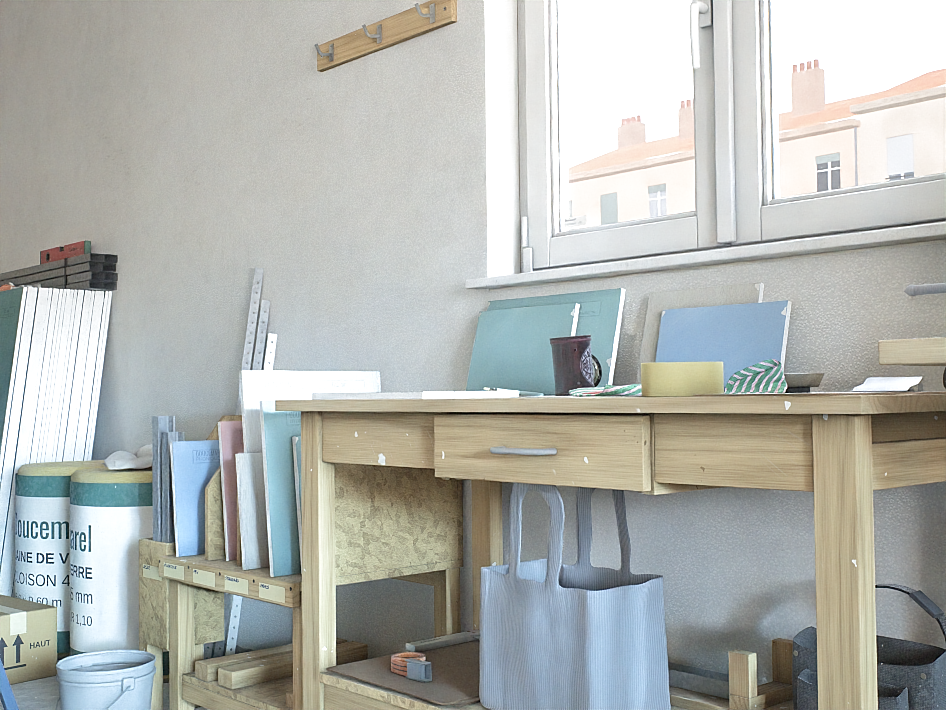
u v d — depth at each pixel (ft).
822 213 6.948
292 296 10.685
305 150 10.558
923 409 4.779
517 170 8.969
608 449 5.495
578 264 8.459
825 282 6.628
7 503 12.616
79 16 14.252
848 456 4.615
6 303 13.105
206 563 8.760
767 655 6.881
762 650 6.907
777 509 6.843
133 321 13.066
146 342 12.825
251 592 8.160
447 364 9.060
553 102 8.666
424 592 9.231
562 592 5.896
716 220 7.517
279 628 10.776
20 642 10.705
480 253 8.793
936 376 6.136
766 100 7.291
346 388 9.265
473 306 8.844
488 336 8.497
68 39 14.487
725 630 7.104
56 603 11.532
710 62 7.568
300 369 10.573
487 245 8.736
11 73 15.883
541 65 8.714
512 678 6.230
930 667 5.457
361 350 9.891
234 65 11.504
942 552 6.099
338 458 7.220
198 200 12.004
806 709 5.784
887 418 6.115
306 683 7.402
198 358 11.962
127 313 13.179
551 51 8.684
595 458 5.555
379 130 9.743
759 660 6.922
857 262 6.482
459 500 8.825
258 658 9.168
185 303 12.181
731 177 7.379
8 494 12.626
